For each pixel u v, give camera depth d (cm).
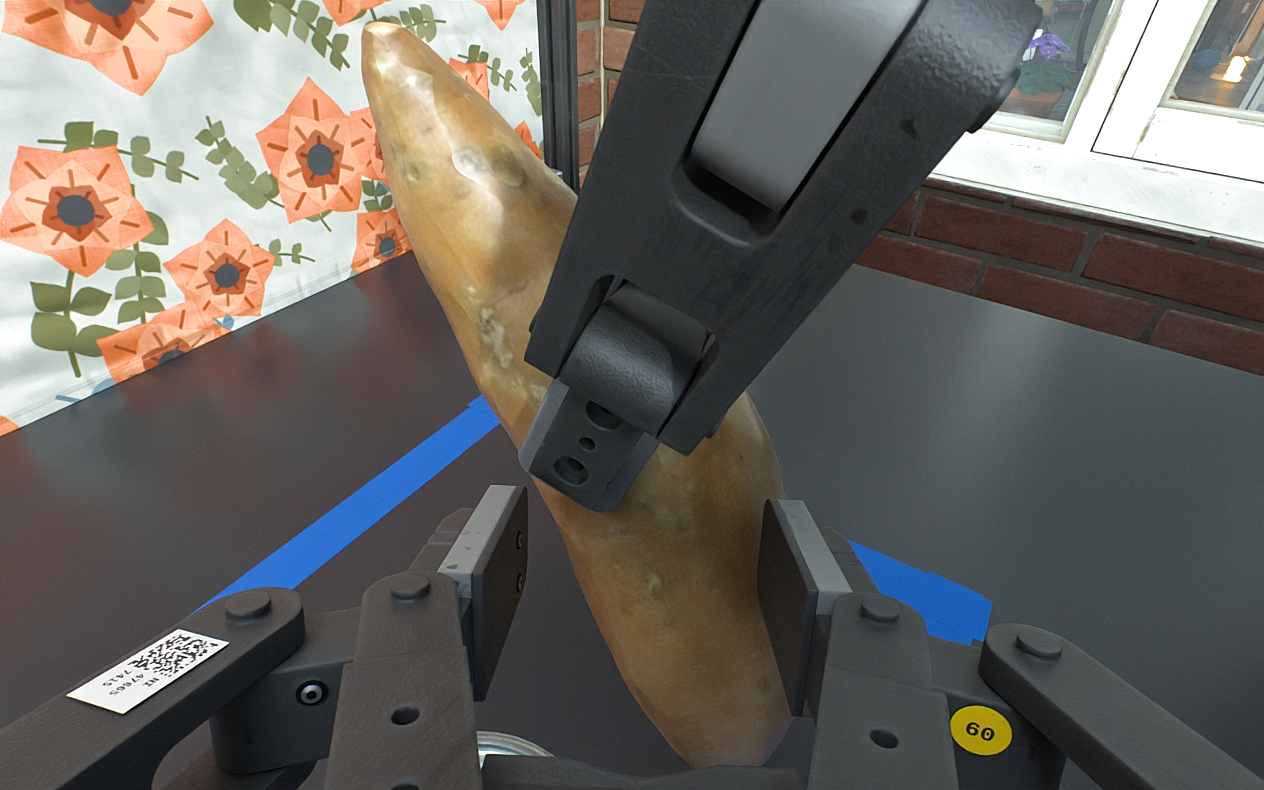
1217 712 30.5
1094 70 85.5
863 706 6.5
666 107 5.3
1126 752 6.8
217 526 36.4
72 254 41.2
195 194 46.0
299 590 33.5
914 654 8.2
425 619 8.4
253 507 37.6
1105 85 84.3
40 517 36.4
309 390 46.3
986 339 55.7
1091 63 85.4
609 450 11.2
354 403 45.4
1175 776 6.5
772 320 6.3
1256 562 37.7
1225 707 30.7
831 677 6.9
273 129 49.0
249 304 52.1
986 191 93.2
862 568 11.3
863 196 5.1
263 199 50.2
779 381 49.6
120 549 35.0
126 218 43.0
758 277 6.1
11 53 35.7
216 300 49.8
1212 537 39.1
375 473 40.2
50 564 34.0
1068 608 34.7
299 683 8.2
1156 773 6.5
